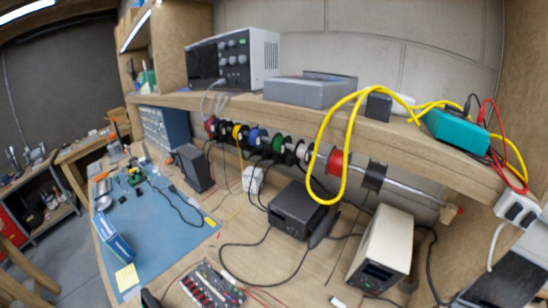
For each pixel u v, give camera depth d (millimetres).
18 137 728
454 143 133
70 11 664
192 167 638
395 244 296
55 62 907
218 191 701
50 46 735
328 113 205
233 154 816
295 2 350
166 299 316
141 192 658
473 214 182
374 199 489
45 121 1067
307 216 458
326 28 352
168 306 301
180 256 441
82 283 807
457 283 147
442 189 323
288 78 250
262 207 624
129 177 761
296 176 664
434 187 340
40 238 971
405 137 157
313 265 426
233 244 487
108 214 547
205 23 511
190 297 325
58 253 938
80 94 1419
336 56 377
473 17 100
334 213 480
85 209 1593
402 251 278
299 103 240
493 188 89
